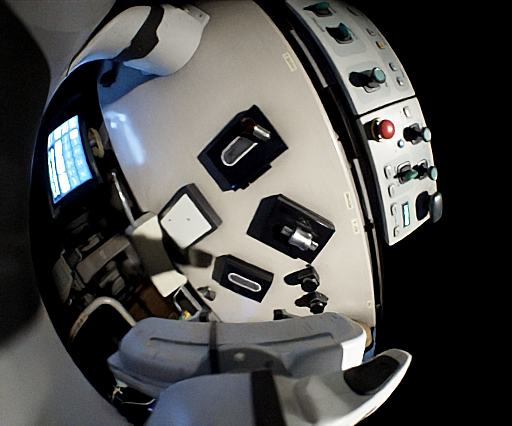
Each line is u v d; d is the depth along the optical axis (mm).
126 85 283
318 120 243
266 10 667
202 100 270
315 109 238
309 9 156
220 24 203
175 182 350
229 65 236
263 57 221
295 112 247
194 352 93
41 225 613
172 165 335
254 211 331
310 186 287
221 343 105
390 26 419
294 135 261
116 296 1456
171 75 260
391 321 1372
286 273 372
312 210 302
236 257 384
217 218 345
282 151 247
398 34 431
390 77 179
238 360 81
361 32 156
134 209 1325
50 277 340
